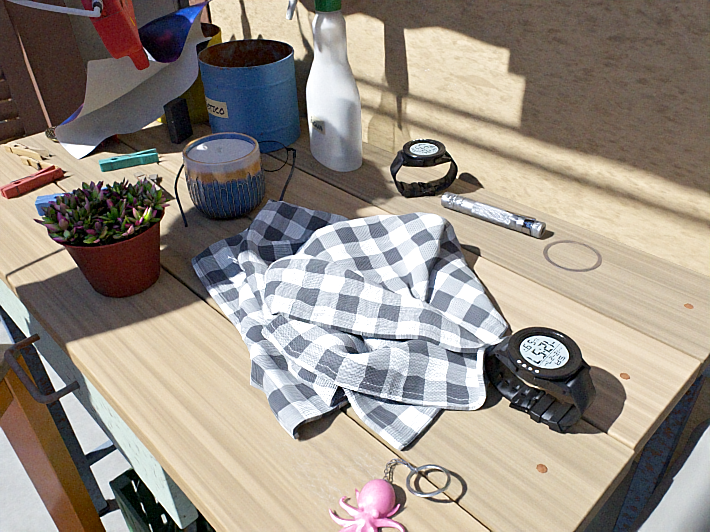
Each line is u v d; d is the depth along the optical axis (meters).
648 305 0.554
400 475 0.416
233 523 0.392
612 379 0.482
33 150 0.853
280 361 0.490
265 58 0.887
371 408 0.451
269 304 0.504
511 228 0.659
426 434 0.444
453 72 0.712
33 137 0.909
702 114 0.539
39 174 0.780
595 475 0.413
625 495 0.802
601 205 0.648
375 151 0.838
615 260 0.612
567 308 0.554
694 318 0.538
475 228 0.669
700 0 0.504
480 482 0.410
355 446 0.437
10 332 0.982
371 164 0.805
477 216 0.679
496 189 0.741
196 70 0.847
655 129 0.573
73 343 0.536
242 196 0.677
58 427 1.121
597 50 0.580
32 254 0.654
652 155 0.586
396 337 0.481
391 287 0.550
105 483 1.349
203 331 0.543
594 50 0.582
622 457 0.424
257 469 0.424
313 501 0.402
